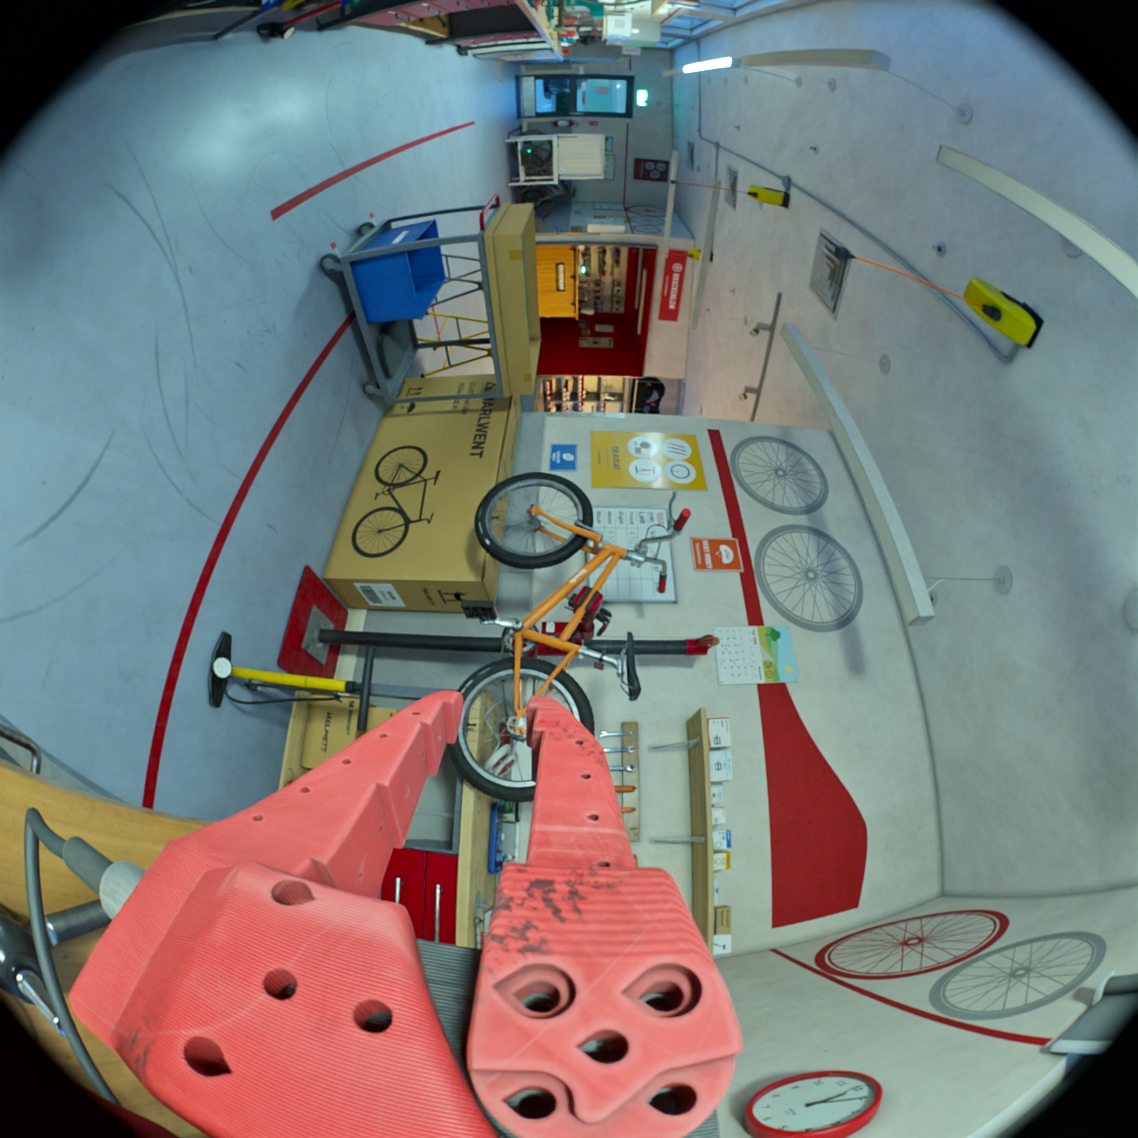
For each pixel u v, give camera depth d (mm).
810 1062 484
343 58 989
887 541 1452
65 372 510
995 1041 227
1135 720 570
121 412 741
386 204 2039
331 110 1156
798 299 3121
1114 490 710
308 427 1757
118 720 749
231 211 911
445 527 2107
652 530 2493
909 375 1904
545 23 1562
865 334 2260
